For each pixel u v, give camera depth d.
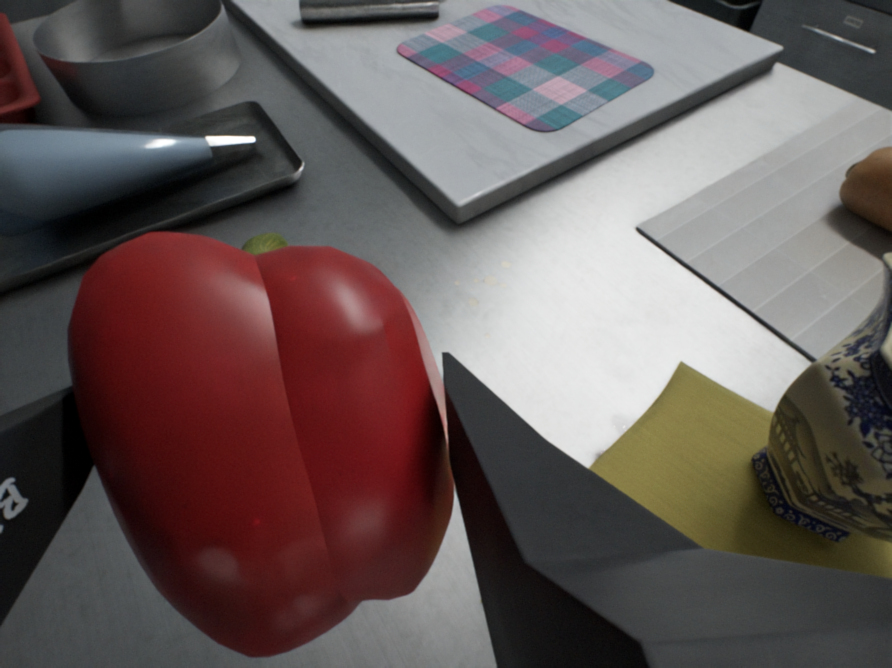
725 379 0.276
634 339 0.294
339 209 0.373
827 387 0.178
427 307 0.313
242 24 0.575
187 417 0.076
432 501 0.086
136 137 0.362
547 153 0.375
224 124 0.441
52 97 0.485
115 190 0.356
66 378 0.288
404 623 0.210
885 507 0.168
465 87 0.434
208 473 0.076
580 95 0.421
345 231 0.358
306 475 0.080
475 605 0.213
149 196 0.386
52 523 0.084
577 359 0.287
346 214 0.369
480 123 0.402
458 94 0.430
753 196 0.365
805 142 0.403
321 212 0.371
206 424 0.076
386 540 0.082
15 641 0.210
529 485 0.053
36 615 0.215
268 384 0.082
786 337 0.289
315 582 0.081
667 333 0.296
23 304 0.324
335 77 0.454
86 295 0.083
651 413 0.264
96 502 0.244
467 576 0.220
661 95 0.420
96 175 0.344
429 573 0.221
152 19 0.548
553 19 0.515
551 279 0.325
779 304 0.304
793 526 0.228
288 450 0.080
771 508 0.230
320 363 0.084
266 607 0.078
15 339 0.307
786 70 0.479
